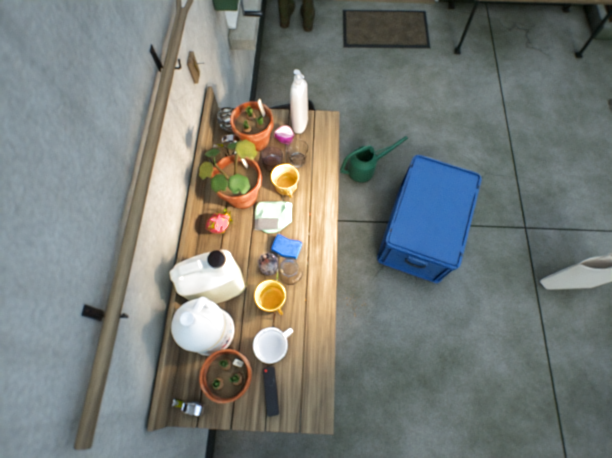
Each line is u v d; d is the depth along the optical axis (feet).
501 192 8.232
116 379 3.152
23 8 2.031
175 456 4.627
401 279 7.531
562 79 9.361
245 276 4.691
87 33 2.588
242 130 5.006
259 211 4.972
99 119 2.767
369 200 8.159
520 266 7.631
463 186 7.110
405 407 6.696
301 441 6.502
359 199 8.167
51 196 2.299
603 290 7.456
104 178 2.861
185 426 4.090
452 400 6.738
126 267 2.910
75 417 2.619
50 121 2.266
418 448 6.466
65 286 2.461
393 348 7.057
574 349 7.054
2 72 1.913
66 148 2.419
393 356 7.005
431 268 7.027
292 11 10.114
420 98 9.145
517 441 6.506
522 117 8.948
